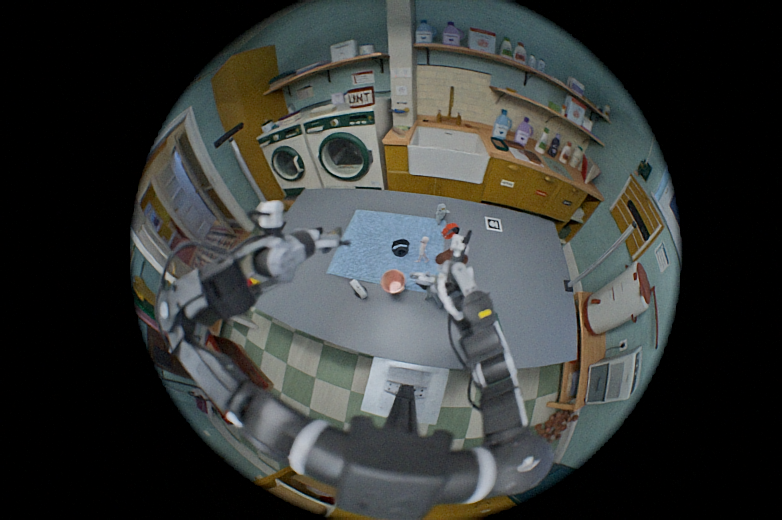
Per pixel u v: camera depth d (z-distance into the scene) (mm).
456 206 916
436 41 638
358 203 946
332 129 1037
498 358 265
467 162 1095
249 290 183
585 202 1146
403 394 466
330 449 85
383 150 1286
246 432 53
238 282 165
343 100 1176
